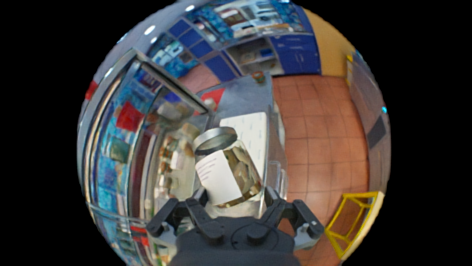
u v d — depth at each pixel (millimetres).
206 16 1533
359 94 538
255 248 51
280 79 1622
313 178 1000
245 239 59
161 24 871
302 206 89
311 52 874
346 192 709
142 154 1996
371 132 455
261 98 569
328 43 532
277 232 64
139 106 3809
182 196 605
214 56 1342
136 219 203
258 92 593
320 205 850
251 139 404
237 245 55
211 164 137
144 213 1770
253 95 602
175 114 872
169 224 74
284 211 100
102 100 117
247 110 480
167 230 64
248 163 153
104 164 2197
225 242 58
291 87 1473
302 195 1003
